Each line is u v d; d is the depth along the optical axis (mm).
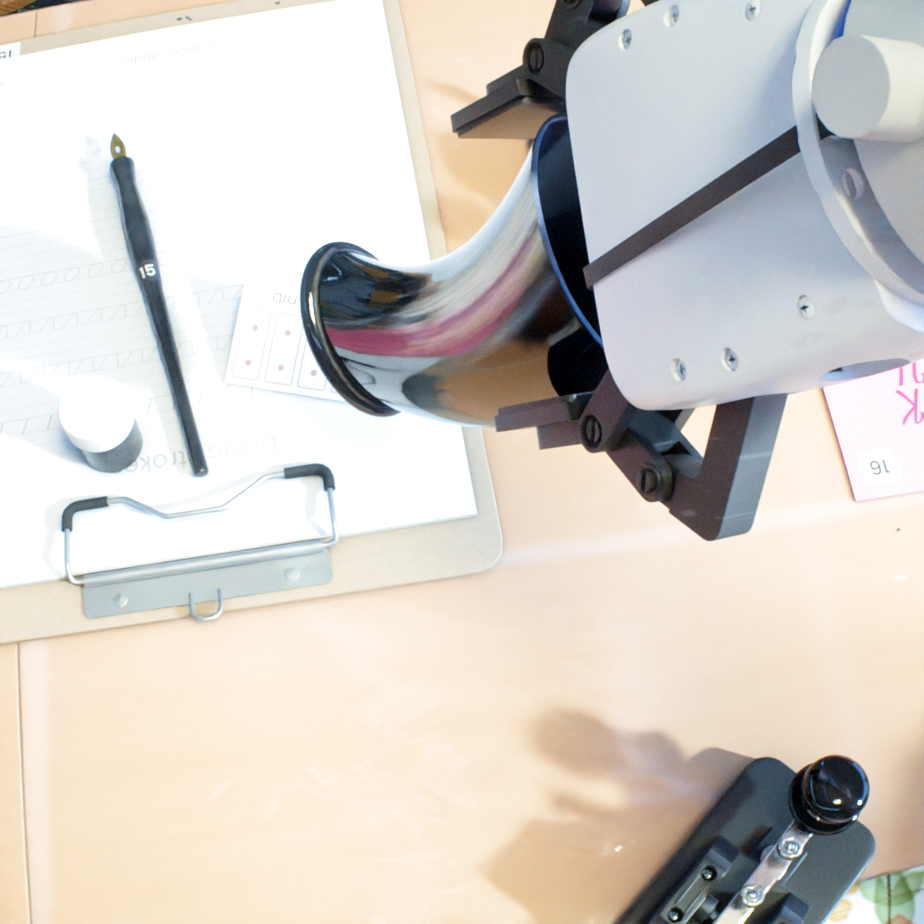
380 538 549
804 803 450
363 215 620
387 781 507
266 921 483
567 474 565
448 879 489
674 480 352
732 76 287
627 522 554
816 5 260
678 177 306
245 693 524
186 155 640
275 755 512
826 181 254
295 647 532
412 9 690
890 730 511
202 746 514
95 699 523
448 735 515
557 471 565
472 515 552
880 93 219
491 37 679
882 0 239
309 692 524
